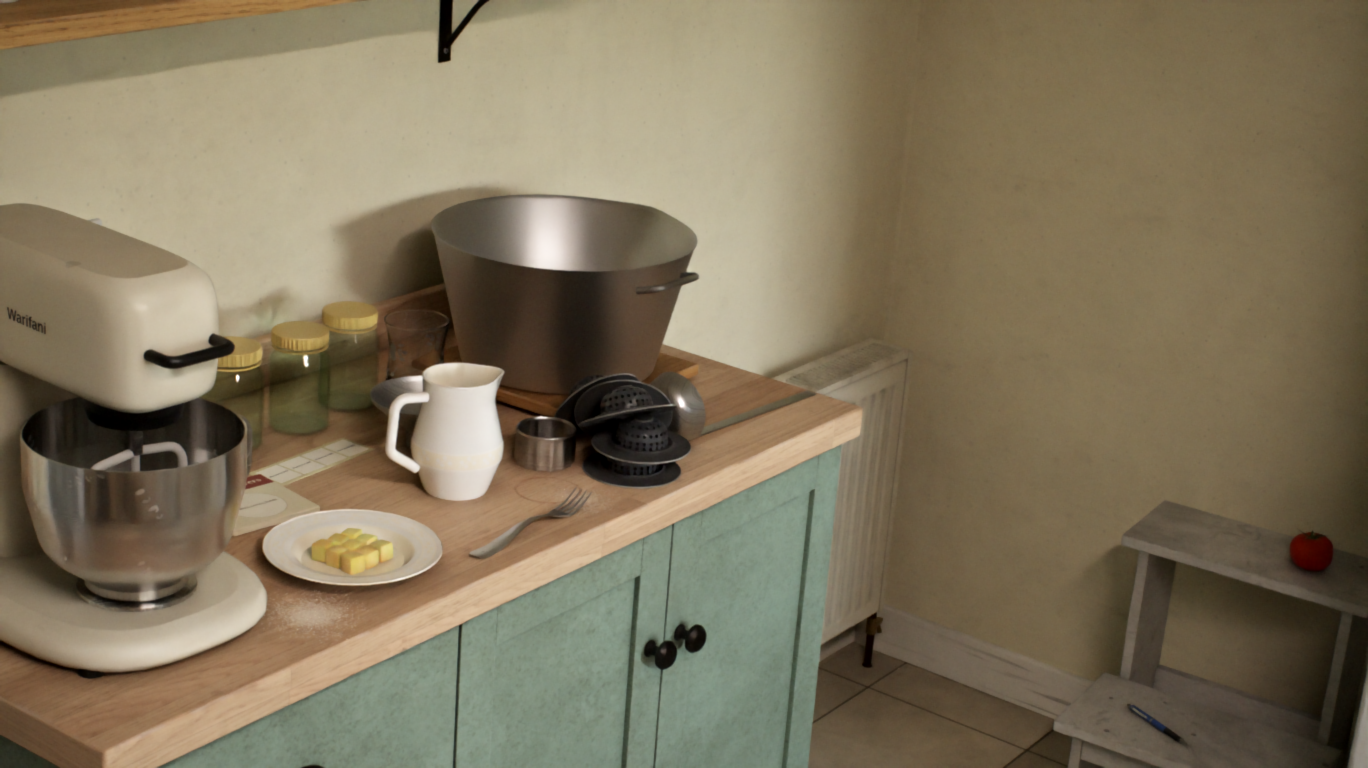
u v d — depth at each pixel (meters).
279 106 2.591
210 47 2.479
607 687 2.482
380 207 2.781
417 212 2.841
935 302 3.890
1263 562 3.406
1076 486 3.807
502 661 2.300
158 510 1.907
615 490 2.430
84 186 2.383
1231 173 3.503
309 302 2.720
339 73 2.658
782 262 3.617
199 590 2.033
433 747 2.227
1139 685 3.531
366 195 2.754
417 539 2.224
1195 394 3.631
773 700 2.816
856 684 4.000
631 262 2.832
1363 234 3.398
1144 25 3.532
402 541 2.229
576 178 3.100
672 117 3.252
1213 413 3.620
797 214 3.616
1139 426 3.707
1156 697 3.496
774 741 2.847
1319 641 3.603
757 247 3.541
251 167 2.579
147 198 2.461
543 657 2.361
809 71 3.531
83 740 1.834
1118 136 3.605
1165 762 3.313
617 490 2.431
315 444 2.486
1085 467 3.787
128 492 1.893
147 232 2.474
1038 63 3.660
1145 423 3.699
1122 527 3.772
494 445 2.358
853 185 3.741
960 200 3.811
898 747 3.791
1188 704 3.482
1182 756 3.319
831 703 3.924
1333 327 3.462
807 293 3.709
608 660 2.469
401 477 2.416
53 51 2.303
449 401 2.325
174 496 1.910
